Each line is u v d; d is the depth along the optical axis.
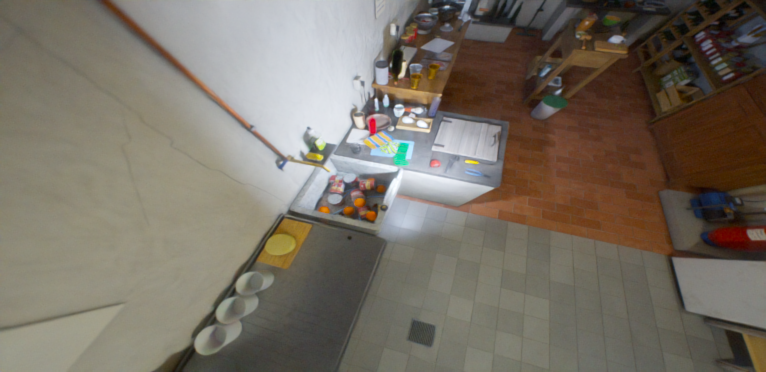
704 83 2.373
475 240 1.799
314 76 0.889
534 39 3.418
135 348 0.581
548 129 2.432
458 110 2.606
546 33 3.297
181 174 0.524
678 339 1.448
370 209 1.274
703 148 1.865
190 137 0.512
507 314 1.529
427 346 1.437
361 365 1.393
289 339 0.805
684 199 1.891
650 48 2.922
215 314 0.826
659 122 2.308
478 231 1.838
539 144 2.321
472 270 1.680
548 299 1.575
